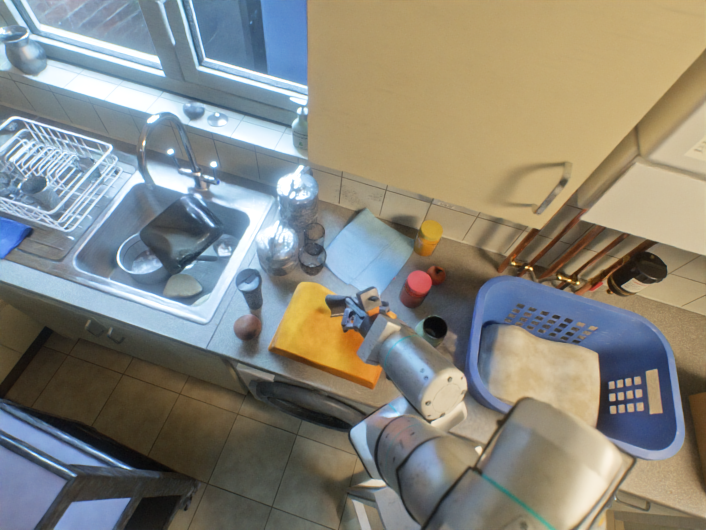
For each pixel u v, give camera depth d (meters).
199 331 1.083
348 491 1.610
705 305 1.232
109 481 0.884
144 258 1.368
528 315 1.203
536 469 0.326
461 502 0.350
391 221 1.341
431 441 0.450
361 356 0.743
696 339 1.215
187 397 1.837
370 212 1.321
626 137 0.623
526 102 0.528
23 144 1.289
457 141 0.613
